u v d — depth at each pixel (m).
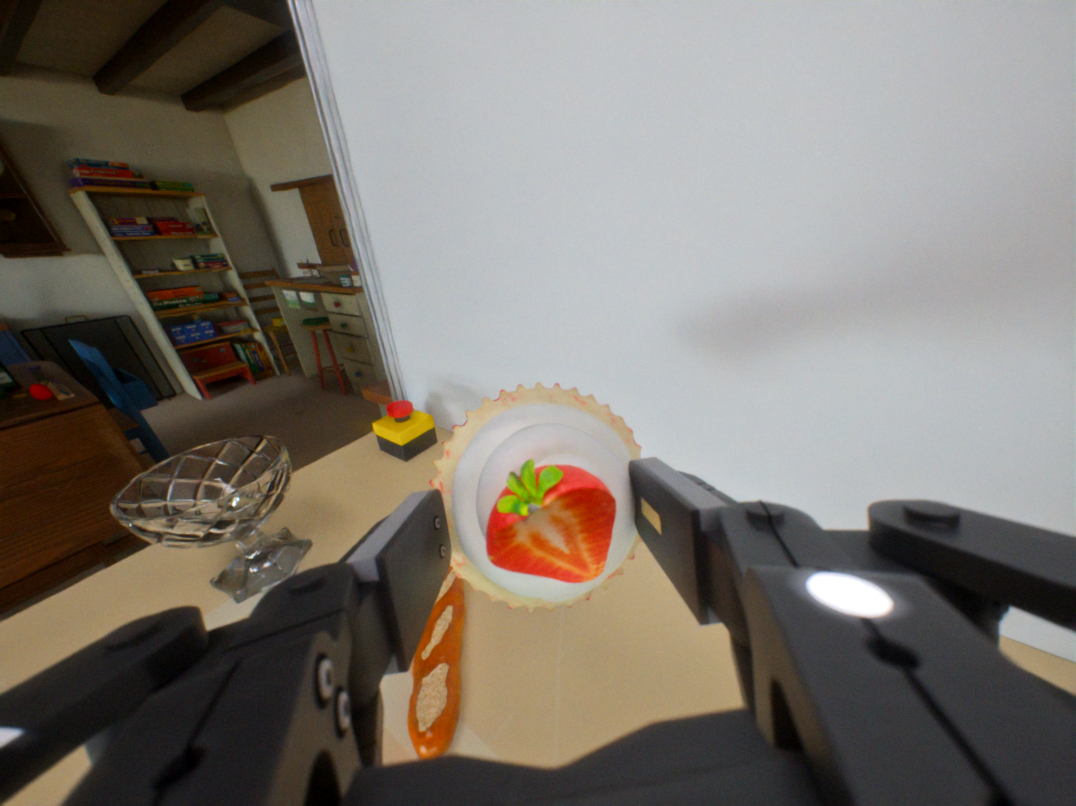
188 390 2.998
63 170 2.329
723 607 0.055
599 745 0.237
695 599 0.061
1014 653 0.278
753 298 0.286
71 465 1.175
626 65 0.267
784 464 0.328
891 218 0.226
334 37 0.401
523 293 0.408
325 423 2.494
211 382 3.230
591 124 0.297
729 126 0.250
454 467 0.099
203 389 2.895
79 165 2.187
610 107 0.284
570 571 0.079
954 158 0.203
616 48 0.266
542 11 0.282
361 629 0.051
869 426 0.279
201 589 0.353
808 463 0.316
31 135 2.203
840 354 0.270
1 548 1.092
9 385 1.262
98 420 1.204
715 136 0.256
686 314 0.319
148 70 2.279
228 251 3.139
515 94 0.320
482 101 0.339
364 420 2.515
